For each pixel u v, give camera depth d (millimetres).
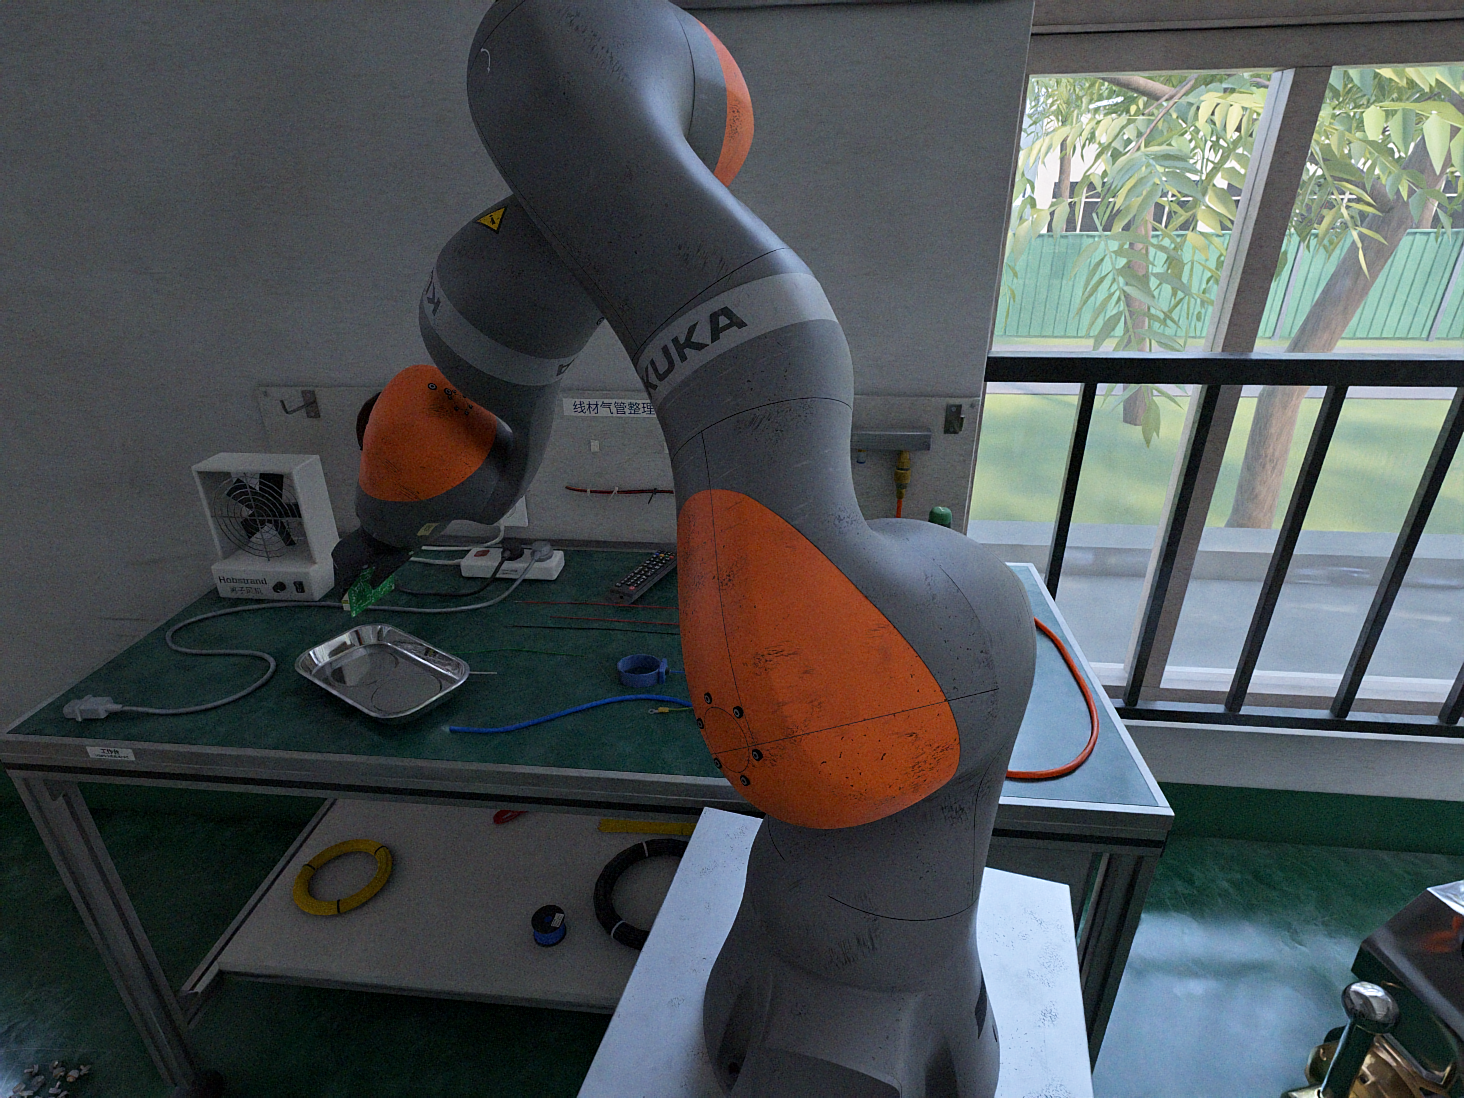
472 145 1208
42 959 1560
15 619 1705
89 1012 1460
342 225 1279
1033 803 862
